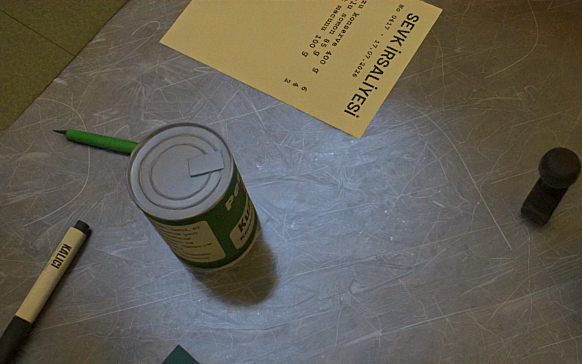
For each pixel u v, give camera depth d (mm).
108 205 630
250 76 668
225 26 695
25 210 637
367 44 669
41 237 624
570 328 545
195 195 508
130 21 710
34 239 624
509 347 545
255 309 578
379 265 582
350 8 687
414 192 604
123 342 578
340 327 565
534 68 640
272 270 590
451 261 577
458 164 610
